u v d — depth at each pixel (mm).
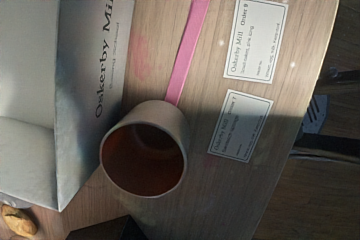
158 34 213
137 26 212
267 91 223
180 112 222
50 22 214
